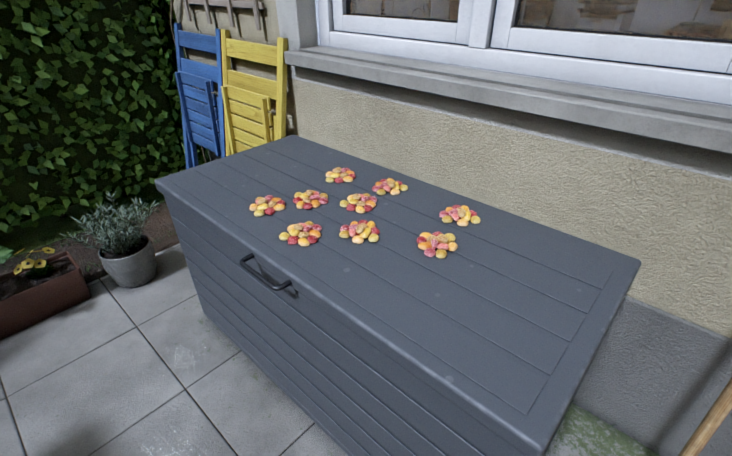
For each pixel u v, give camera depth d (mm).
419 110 1159
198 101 1921
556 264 829
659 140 790
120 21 1854
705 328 876
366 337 700
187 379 1291
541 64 973
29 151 1794
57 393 1252
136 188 2185
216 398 1232
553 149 941
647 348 980
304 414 1186
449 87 1011
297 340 954
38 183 1872
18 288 1464
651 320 944
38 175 1861
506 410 556
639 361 1008
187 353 1380
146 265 1646
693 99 805
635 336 988
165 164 2285
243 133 1731
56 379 1296
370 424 865
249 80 1614
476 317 703
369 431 885
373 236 902
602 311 717
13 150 1760
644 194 849
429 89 1054
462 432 638
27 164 1803
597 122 813
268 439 1123
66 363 1350
